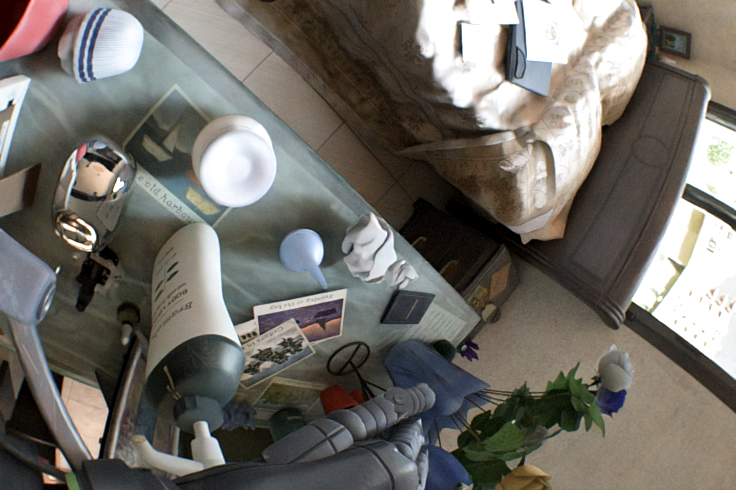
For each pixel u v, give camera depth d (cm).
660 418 70.3
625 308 94.5
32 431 46.1
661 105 108.6
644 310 99.3
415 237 142.6
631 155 112.6
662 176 99.1
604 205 113.2
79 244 19.1
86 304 23.5
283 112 99.1
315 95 101.9
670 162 98.1
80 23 11.5
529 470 24.5
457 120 85.5
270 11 77.0
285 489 6.2
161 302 21.0
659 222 94.1
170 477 25.5
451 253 126.8
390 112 112.7
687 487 45.5
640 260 94.5
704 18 79.3
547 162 87.8
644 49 95.5
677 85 104.3
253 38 79.7
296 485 6.5
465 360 137.5
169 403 14.3
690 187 99.4
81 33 11.4
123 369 25.6
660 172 100.5
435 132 101.1
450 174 103.3
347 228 39.2
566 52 89.8
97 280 23.7
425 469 11.0
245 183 23.3
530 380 114.5
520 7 65.6
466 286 114.8
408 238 144.8
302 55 91.3
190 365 15.0
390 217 149.7
